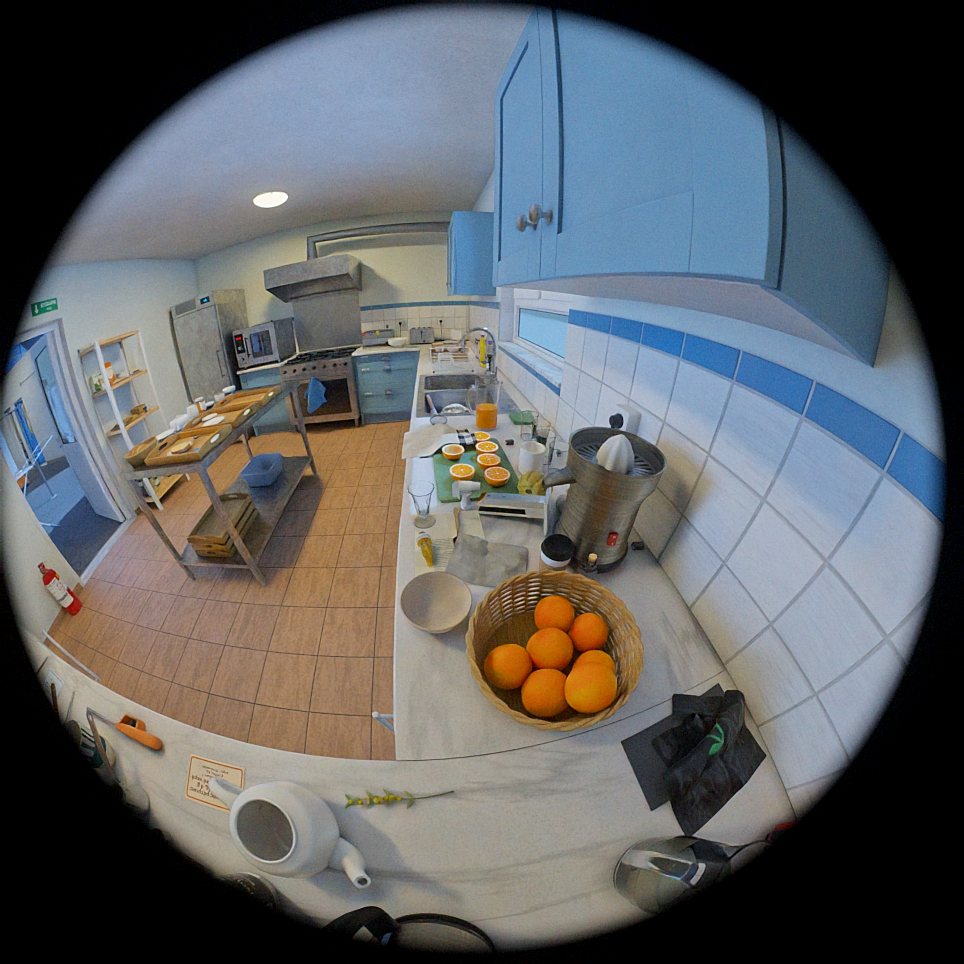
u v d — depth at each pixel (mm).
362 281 3065
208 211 1299
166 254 1704
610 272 254
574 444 606
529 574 507
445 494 846
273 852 134
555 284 510
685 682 378
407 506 814
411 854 187
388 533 1998
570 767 295
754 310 202
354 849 162
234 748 263
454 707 387
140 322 1733
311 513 2141
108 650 820
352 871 119
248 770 241
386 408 3458
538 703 338
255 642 1212
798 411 266
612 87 125
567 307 1201
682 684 376
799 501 274
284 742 824
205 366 2577
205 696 883
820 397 225
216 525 1492
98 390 1314
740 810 151
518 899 127
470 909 116
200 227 1516
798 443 273
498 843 205
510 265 591
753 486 364
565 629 457
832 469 217
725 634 396
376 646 1305
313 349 3417
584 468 510
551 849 190
